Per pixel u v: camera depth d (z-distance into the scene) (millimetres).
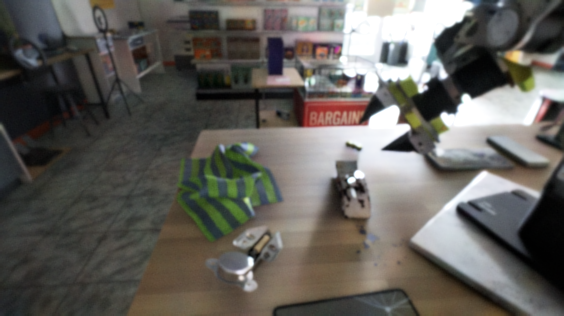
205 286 291
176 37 4754
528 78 361
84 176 2024
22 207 1715
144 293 283
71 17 3110
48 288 1234
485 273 292
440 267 314
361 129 657
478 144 591
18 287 1237
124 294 1212
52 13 2832
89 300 1186
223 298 279
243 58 3466
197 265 314
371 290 288
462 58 435
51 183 1943
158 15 5064
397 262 319
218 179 387
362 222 378
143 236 1512
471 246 324
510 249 316
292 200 419
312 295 283
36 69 1828
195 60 3422
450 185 457
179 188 443
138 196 1822
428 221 381
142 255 1399
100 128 2788
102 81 3260
